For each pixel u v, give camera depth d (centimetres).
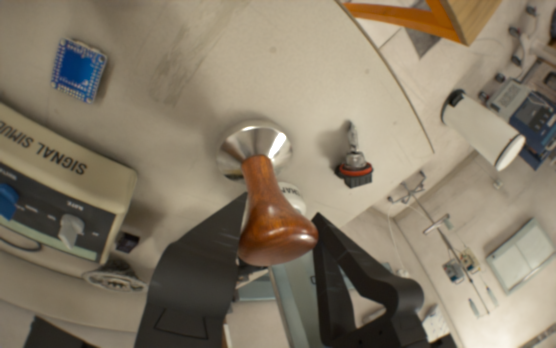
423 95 128.4
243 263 23.9
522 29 87.7
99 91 9.6
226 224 7.6
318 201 24.2
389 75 14.3
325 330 8.2
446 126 161.0
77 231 10.1
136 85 10.4
